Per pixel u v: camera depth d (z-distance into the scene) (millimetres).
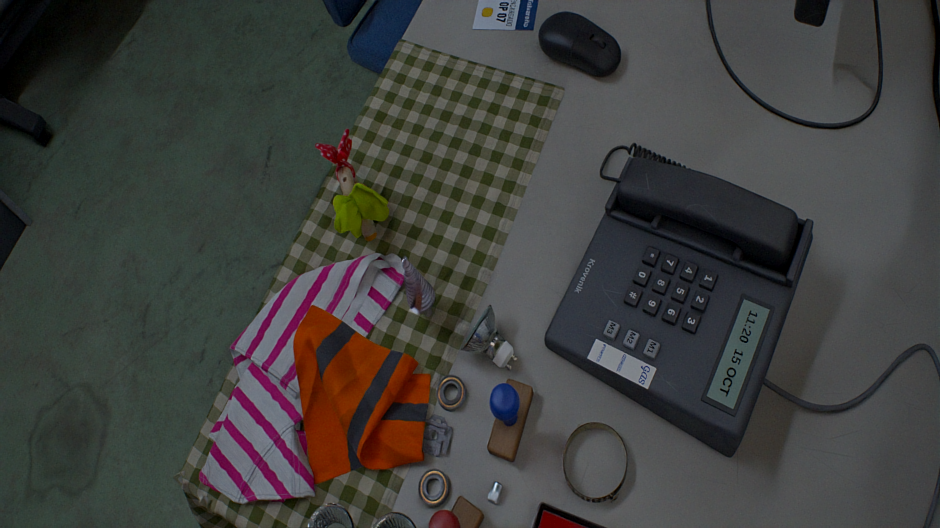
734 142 751
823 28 795
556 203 760
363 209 727
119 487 1533
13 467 1610
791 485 590
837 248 675
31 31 2414
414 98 862
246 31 2118
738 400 573
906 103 730
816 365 631
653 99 795
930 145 702
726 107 772
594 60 800
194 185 1883
